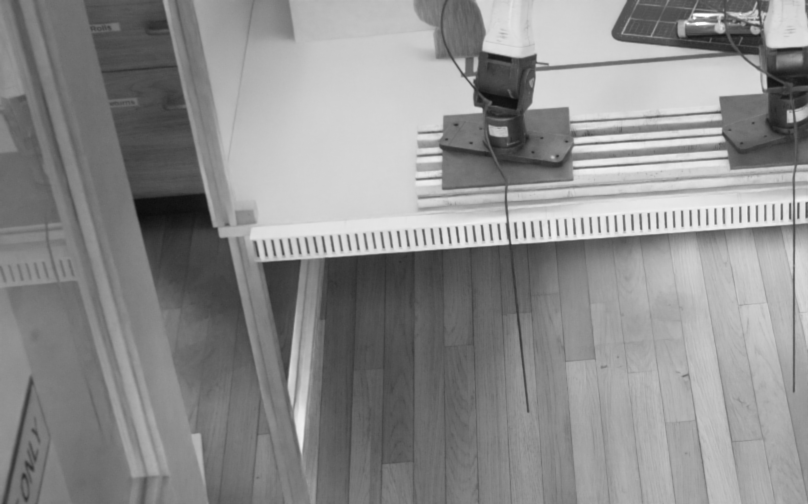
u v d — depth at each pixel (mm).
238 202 3168
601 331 4107
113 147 1901
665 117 3273
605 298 4186
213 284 4272
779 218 3188
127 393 1943
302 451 3550
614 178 3171
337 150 3311
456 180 3155
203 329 4160
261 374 3370
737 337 4076
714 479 3775
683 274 4234
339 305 4201
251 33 3591
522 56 3119
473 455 3849
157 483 2003
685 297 4177
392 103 3408
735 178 3186
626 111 3363
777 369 3999
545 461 3829
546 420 3914
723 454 3824
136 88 4174
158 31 4053
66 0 1764
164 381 2042
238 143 3337
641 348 4063
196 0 3133
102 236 1842
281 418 3435
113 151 1899
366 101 3415
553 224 3167
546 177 3152
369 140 3329
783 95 3168
